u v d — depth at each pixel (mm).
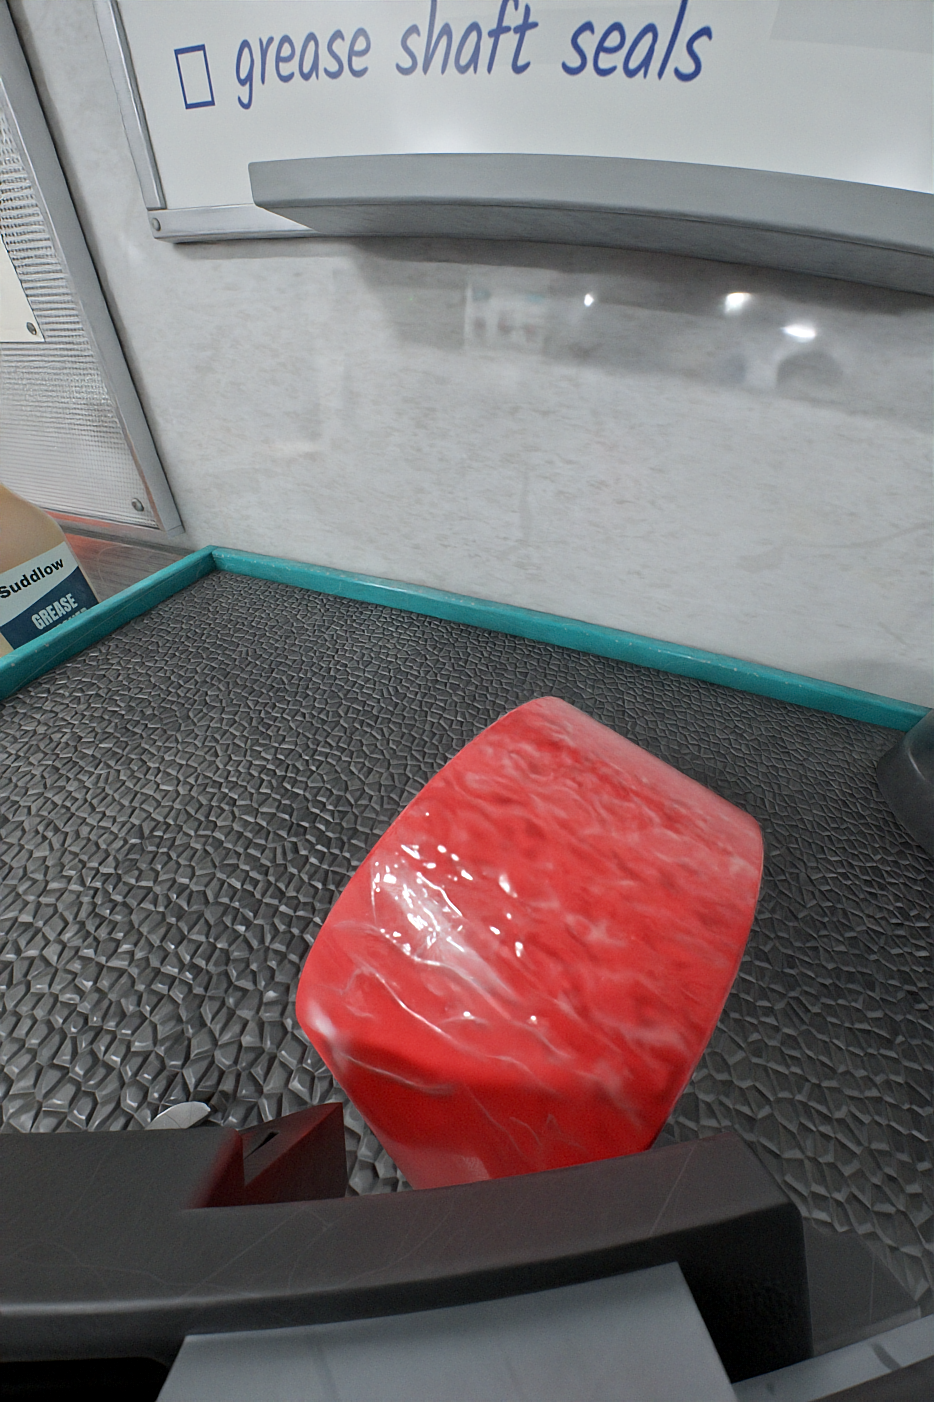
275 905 152
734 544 243
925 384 170
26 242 231
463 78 146
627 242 159
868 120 124
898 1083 120
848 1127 111
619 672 284
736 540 241
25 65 173
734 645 284
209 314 238
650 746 233
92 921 139
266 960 137
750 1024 133
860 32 113
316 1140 58
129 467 308
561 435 234
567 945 56
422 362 228
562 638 301
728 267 167
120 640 265
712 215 120
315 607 315
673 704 263
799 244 127
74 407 303
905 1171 103
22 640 264
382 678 258
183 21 151
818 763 233
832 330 170
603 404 218
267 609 308
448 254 192
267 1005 127
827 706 272
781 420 197
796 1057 125
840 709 270
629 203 124
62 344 255
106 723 210
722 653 290
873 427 187
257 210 189
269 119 168
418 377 234
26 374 295
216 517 340
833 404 186
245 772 196
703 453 218
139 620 285
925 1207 98
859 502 208
